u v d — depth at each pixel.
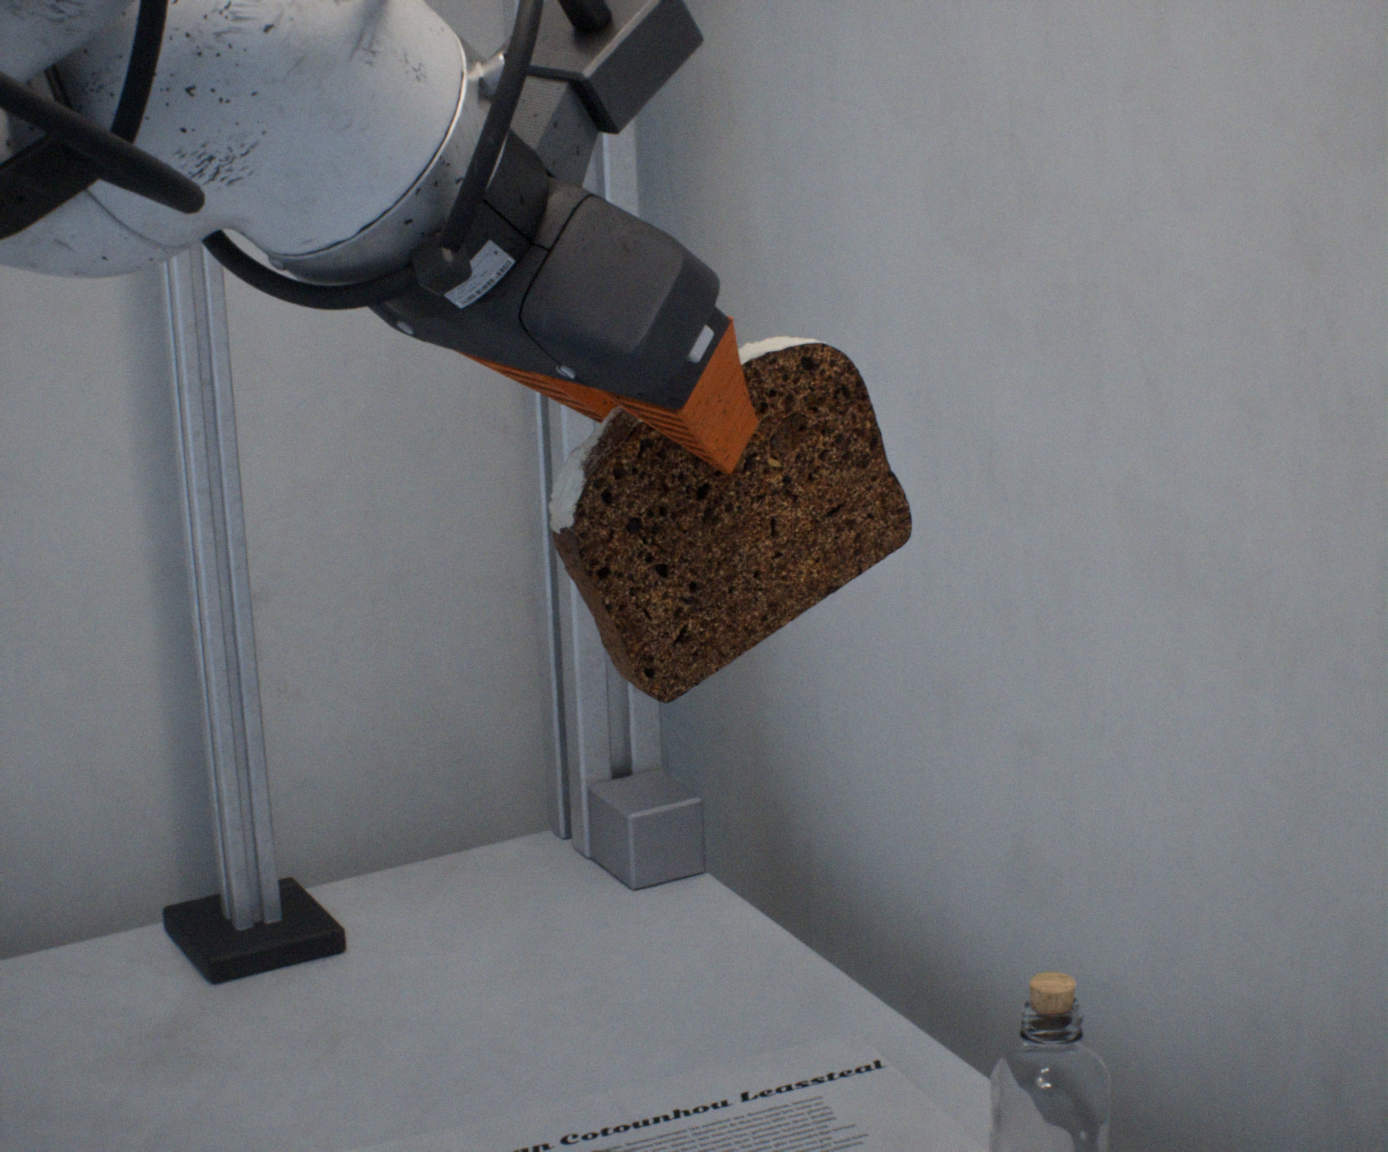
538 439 1.270
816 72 1.206
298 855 1.360
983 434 1.152
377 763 1.367
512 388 1.349
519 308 0.794
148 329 1.254
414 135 0.750
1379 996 1.003
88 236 0.748
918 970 1.276
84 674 1.282
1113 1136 1.166
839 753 1.300
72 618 1.273
